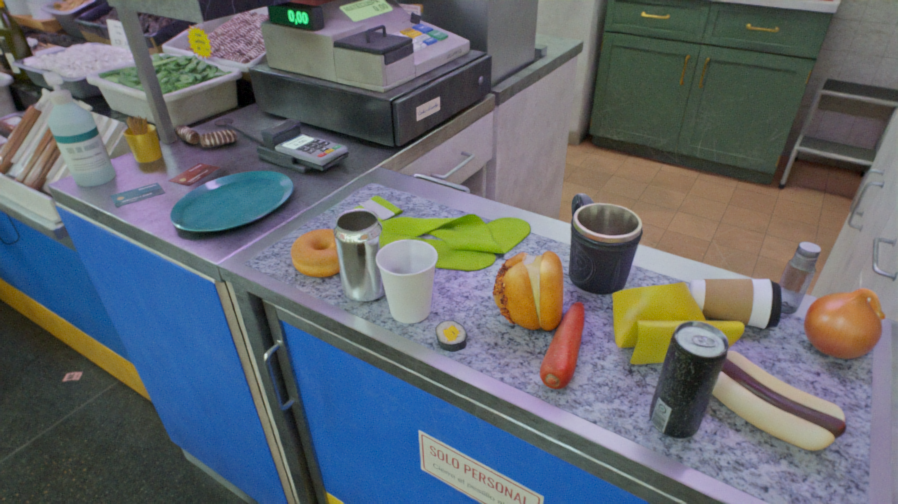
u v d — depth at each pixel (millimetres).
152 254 970
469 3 1434
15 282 1928
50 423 1723
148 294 1077
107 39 1725
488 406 673
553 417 628
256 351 977
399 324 753
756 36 2586
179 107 1329
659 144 3079
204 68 1425
